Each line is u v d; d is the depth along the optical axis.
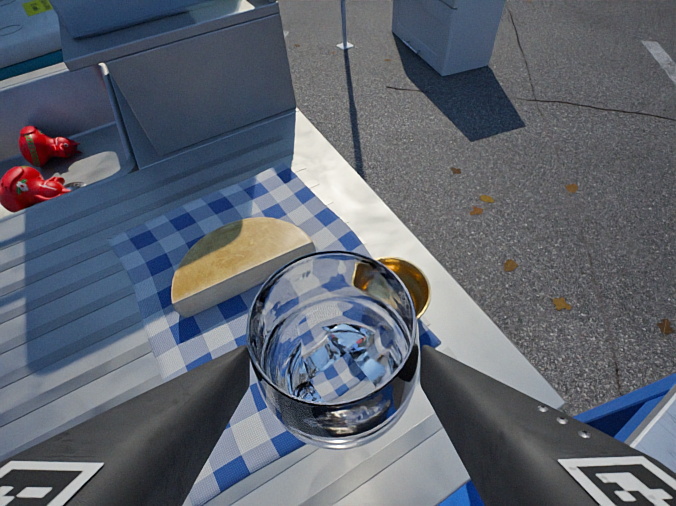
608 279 1.295
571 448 0.071
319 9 2.960
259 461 0.252
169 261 0.364
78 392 0.289
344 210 0.397
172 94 0.425
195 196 0.422
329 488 0.241
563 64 2.242
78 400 0.285
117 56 0.369
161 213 0.408
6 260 0.377
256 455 0.255
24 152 0.620
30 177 0.568
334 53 2.460
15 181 0.549
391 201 1.582
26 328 0.326
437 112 1.976
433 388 0.130
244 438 0.262
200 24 0.389
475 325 0.308
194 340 0.311
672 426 0.230
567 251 1.378
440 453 0.252
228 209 0.405
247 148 0.472
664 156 1.683
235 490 0.243
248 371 0.146
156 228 0.392
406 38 2.464
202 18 0.395
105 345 0.313
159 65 0.396
